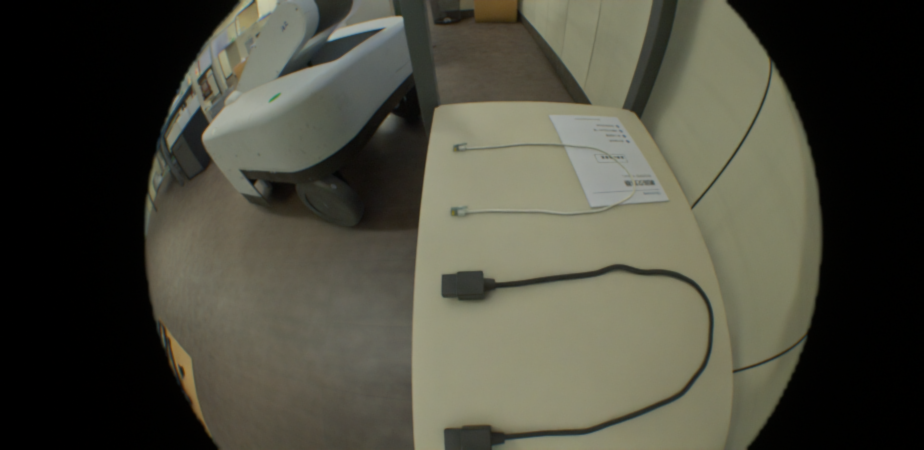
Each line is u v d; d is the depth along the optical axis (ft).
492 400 0.724
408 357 1.503
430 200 1.116
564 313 0.860
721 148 0.862
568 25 2.447
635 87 1.337
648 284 0.892
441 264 0.966
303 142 1.177
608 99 2.026
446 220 1.062
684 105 1.075
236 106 1.138
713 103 0.825
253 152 1.191
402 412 1.319
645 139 1.332
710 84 0.792
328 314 1.635
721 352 0.700
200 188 2.612
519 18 5.000
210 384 1.115
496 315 0.867
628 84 1.633
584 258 0.961
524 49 3.787
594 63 2.110
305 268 1.818
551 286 0.912
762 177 0.603
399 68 1.657
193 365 1.135
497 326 0.848
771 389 0.327
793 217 0.411
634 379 0.719
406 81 1.841
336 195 1.560
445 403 0.720
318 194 1.619
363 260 1.849
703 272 0.896
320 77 1.019
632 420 0.641
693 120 1.034
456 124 1.382
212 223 2.142
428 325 0.854
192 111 1.870
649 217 1.048
